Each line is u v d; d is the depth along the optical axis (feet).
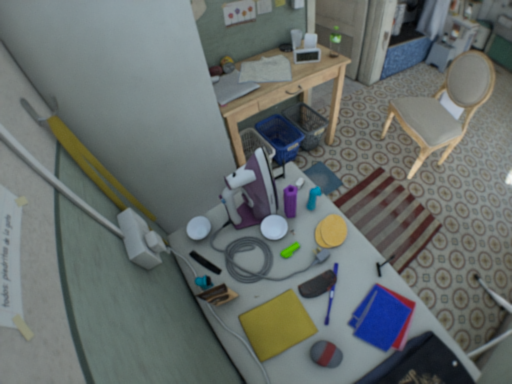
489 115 6.771
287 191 2.136
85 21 0.945
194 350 1.339
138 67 1.352
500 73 8.665
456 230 4.664
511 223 4.438
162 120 1.757
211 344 1.714
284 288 2.126
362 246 2.260
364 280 2.070
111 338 0.704
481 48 9.717
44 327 0.442
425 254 4.501
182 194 2.502
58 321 0.509
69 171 1.111
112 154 1.675
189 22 1.325
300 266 2.228
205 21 3.600
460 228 4.671
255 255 2.338
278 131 6.466
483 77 3.566
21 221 0.568
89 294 0.750
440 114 4.691
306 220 2.492
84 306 0.676
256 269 2.257
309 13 4.506
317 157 6.294
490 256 4.135
